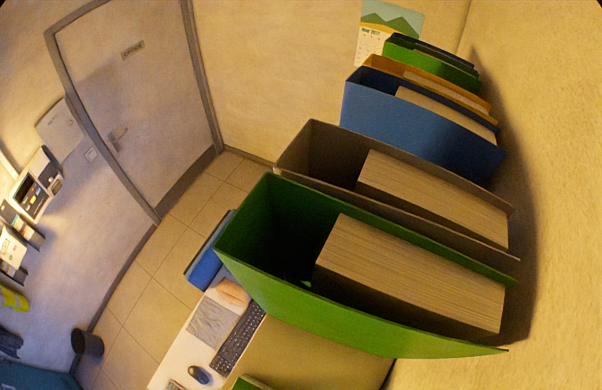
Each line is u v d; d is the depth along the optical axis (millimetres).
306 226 235
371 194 212
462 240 167
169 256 1918
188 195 2280
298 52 1318
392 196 201
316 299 145
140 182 1688
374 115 308
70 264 1141
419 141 303
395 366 357
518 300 147
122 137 1339
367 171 213
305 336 402
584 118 80
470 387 142
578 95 83
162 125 1666
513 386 88
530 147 197
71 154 960
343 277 164
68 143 859
